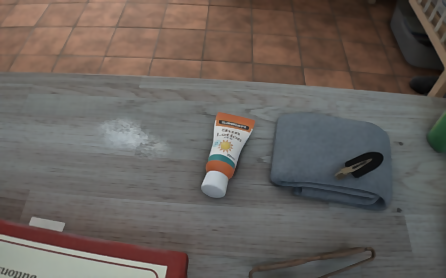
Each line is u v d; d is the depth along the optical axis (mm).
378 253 375
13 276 268
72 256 282
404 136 475
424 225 395
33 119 478
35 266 275
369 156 406
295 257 372
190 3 2051
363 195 393
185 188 420
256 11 2019
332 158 412
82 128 470
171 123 478
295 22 1971
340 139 429
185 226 392
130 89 515
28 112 485
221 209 405
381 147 425
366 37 1915
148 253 287
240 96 511
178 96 508
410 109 507
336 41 1875
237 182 427
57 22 1934
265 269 328
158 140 461
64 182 420
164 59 1746
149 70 1699
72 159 440
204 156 448
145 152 449
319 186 401
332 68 1742
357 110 502
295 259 361
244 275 360
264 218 400
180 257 286
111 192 414
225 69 1710
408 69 1767
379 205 403
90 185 419
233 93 514
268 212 404
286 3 2084
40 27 1911
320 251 377
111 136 463
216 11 2005
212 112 492
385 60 1800
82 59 1740
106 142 457
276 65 1743
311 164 406
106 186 419
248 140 465
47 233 293
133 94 509
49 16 1972
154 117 484
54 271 274
